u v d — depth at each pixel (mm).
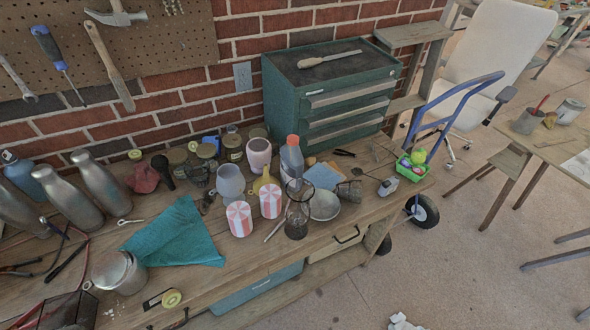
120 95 791
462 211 2009
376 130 1190
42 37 618
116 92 839
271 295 1342
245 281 843
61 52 693
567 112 1541
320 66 936
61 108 797
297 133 955
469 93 1217
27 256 744
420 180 1020
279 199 816
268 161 956
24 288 687
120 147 970
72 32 677
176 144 1076
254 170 985
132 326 643
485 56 2016
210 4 781
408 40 1127
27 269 720
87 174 697
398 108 1385
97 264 632
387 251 1595
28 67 682
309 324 1438
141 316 659
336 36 1092
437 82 2218
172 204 886
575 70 3830
